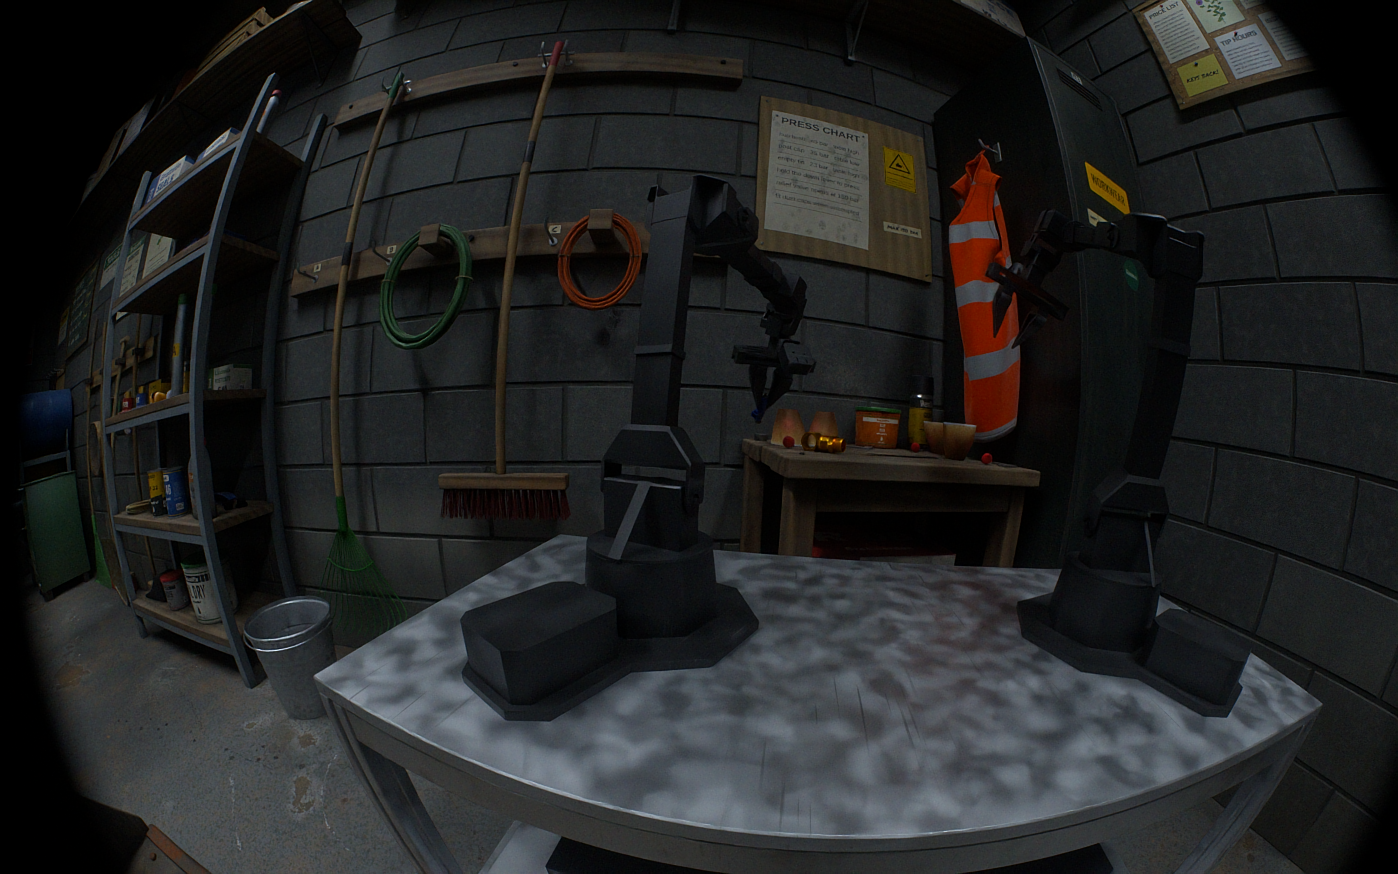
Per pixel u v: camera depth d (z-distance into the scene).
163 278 0.348
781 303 0.662
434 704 0.246
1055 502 0.769
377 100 0.642
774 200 0.986
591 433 1.048
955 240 0.812
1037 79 0.540
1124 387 0.710
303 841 0.355
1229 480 0.562
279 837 0.327
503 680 0.253
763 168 0.961
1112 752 0.199
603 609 0.323
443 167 0.805
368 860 0.400
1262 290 0.385
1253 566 0.485
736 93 0.902
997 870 0.334
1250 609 0.478
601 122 0.865
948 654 0.365
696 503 0.387
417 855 0.266
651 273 0.377
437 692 0.260
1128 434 0.737
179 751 0.300
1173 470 0.732
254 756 0.459
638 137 0.896
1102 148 0.587
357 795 0.528
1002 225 0.771
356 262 0.780
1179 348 0.246
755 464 1.070
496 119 0.800
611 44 0.794
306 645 0.668
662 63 0.810
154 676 0.408
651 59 0.801
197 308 0.431
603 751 0.237
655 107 0.879
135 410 0.392
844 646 0.387
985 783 0.204
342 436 0.908
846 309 1.093
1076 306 0.662
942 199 1.065
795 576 0.566
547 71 0.724
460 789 0.217
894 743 0.252
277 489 0.867
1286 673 0.342
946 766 0.224
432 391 0.950
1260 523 0.472
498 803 0.213
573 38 0.763
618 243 0.924
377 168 0.747
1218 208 0.428
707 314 1.037
